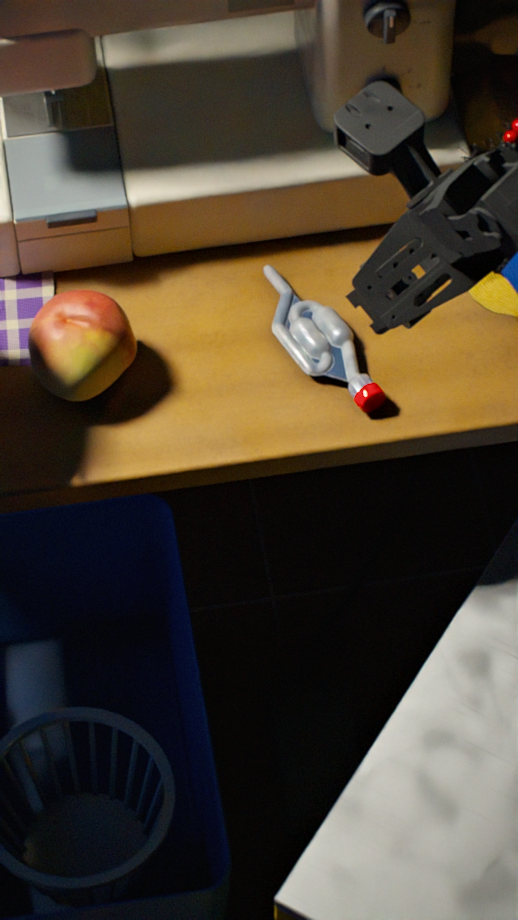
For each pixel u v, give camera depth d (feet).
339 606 8.396
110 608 8.246
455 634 6.095
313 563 8.522
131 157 6.050
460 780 5.859
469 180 4.758
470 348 5.968
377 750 5.916
